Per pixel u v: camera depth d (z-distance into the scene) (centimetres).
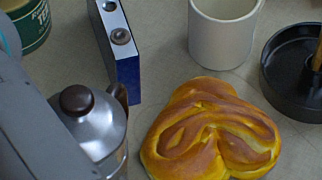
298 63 93.1
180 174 80.8
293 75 92.2
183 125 83.3
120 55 83.1
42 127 55.5
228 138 82.6
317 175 85.7
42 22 92.9
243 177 83.8
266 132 84.2
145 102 90.9
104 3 87.3
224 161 83.0
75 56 94.6
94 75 93.1
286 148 87.6
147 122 89.4
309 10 98.9
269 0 99.8
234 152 82.1
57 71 93.4
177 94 87.1
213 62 91.8
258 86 92.3
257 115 85.5
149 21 97.8
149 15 98.3
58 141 54.8
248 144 83.9
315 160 86.7
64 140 55.0
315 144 87.9
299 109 87.3
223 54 90.3
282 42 94.6
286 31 93.3
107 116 69.1
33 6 89.4
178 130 83.0
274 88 88.2
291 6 99.2
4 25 62.7
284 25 97.5
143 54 94.9
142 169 86.0
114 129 68.9
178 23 97.6
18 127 55.0
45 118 56.3
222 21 85.5
